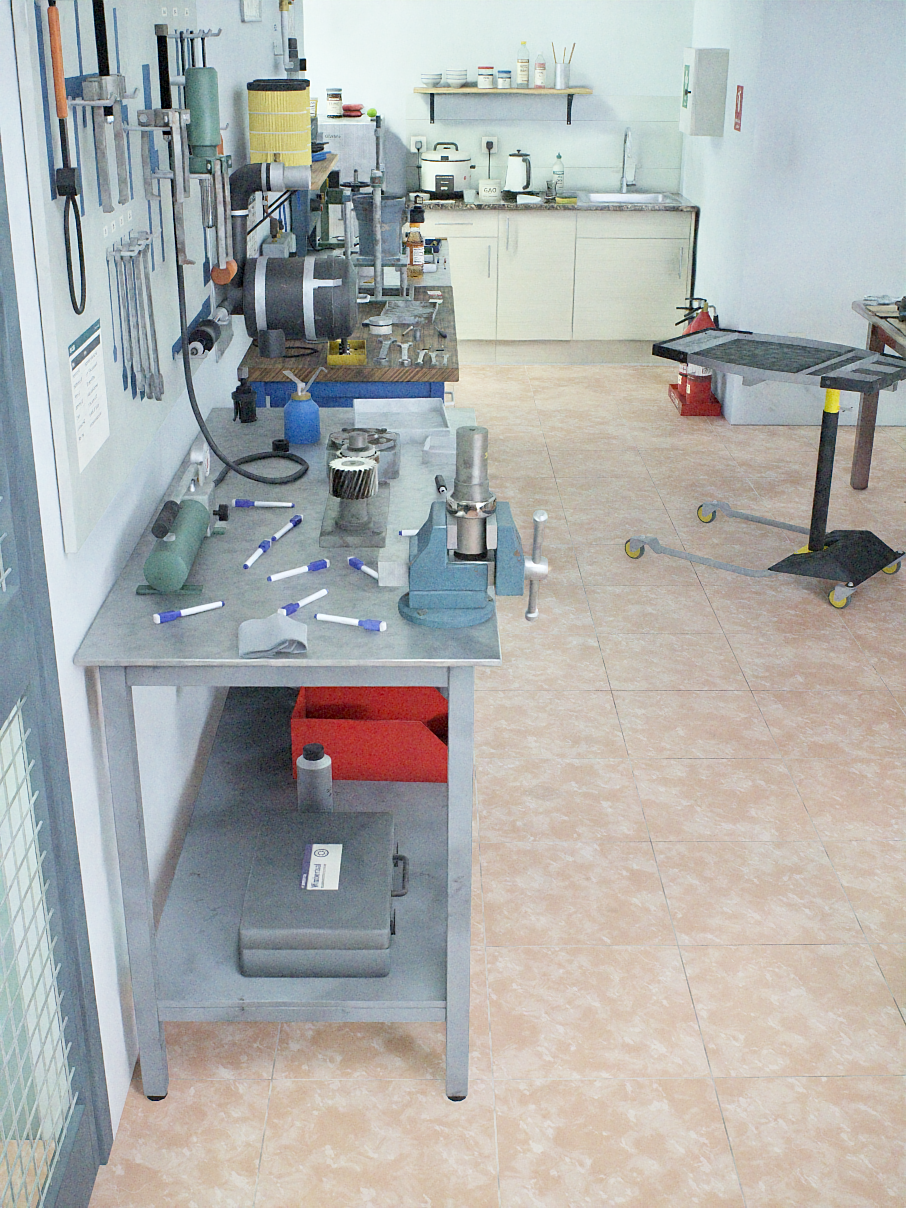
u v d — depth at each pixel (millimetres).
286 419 3169
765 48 5993
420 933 2595
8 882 2197
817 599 4669
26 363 1886
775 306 6427
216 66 3534
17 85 1830
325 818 2769
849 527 5329
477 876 3160
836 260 6348
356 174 5601
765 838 3310
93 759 2270
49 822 2032
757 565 4953
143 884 2313
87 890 2227
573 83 7656
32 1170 2337
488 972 2842
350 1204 2278
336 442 2941
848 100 6079
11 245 1813
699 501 5599
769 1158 2374
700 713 3902
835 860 3224
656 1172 2346
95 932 2279
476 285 7523
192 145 2586
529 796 3484
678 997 2771
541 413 6812
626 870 3185
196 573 2446
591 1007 2742
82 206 2094
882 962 2874
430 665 2130
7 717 1825
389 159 7802
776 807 3440
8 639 1830
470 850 2294
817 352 4799
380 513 2676
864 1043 2644
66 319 2008
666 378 7488
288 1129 2433
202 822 2945
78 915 2169
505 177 7610
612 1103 2497
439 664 2130
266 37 4600
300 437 3169
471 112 7705
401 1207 2273
